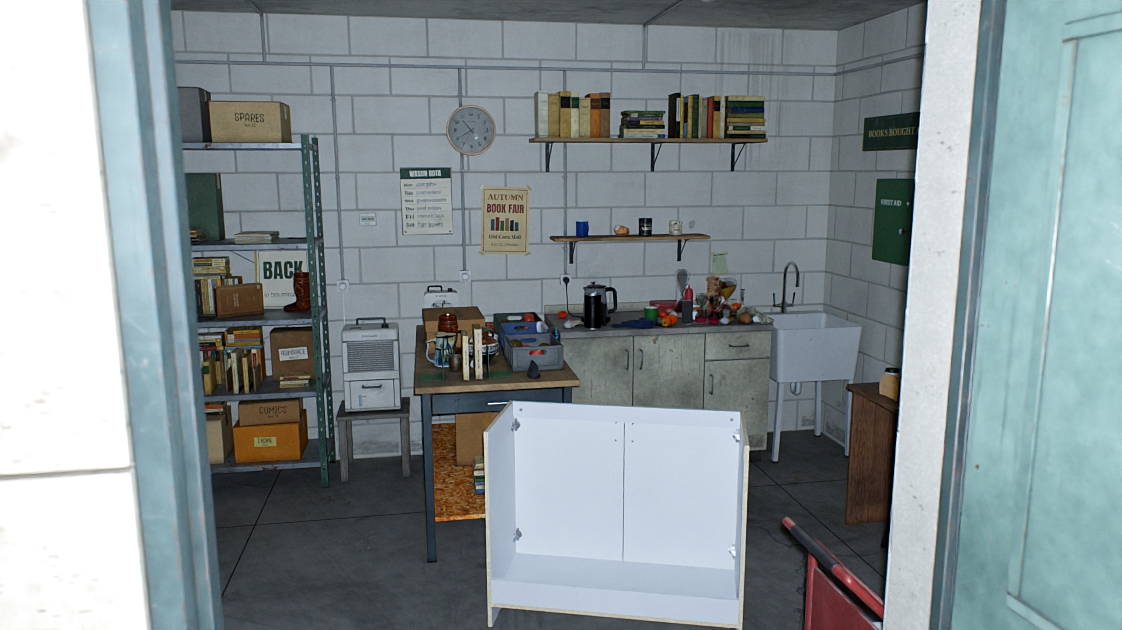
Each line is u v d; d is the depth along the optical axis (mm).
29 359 880
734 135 4968
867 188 4929
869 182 4905
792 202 5360
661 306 5074
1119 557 875
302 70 4674
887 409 4084
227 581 3605
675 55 5049
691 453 3423
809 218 5401
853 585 1711
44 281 869
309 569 3712
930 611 1262
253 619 3300
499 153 4958
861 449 4097
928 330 1335
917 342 1366
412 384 5110
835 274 5350
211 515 1042
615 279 5232
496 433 3226
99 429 906
